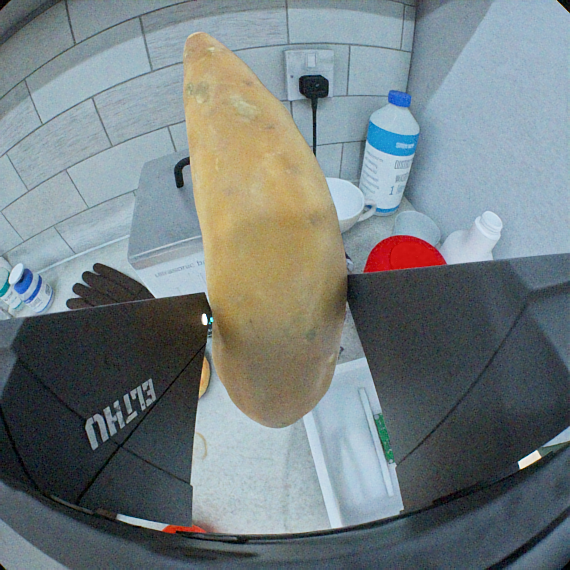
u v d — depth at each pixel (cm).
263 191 7.6
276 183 7.7
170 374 6.9
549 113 15.1
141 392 5.2
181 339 8.1
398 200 47.7
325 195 8.7
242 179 7.6
